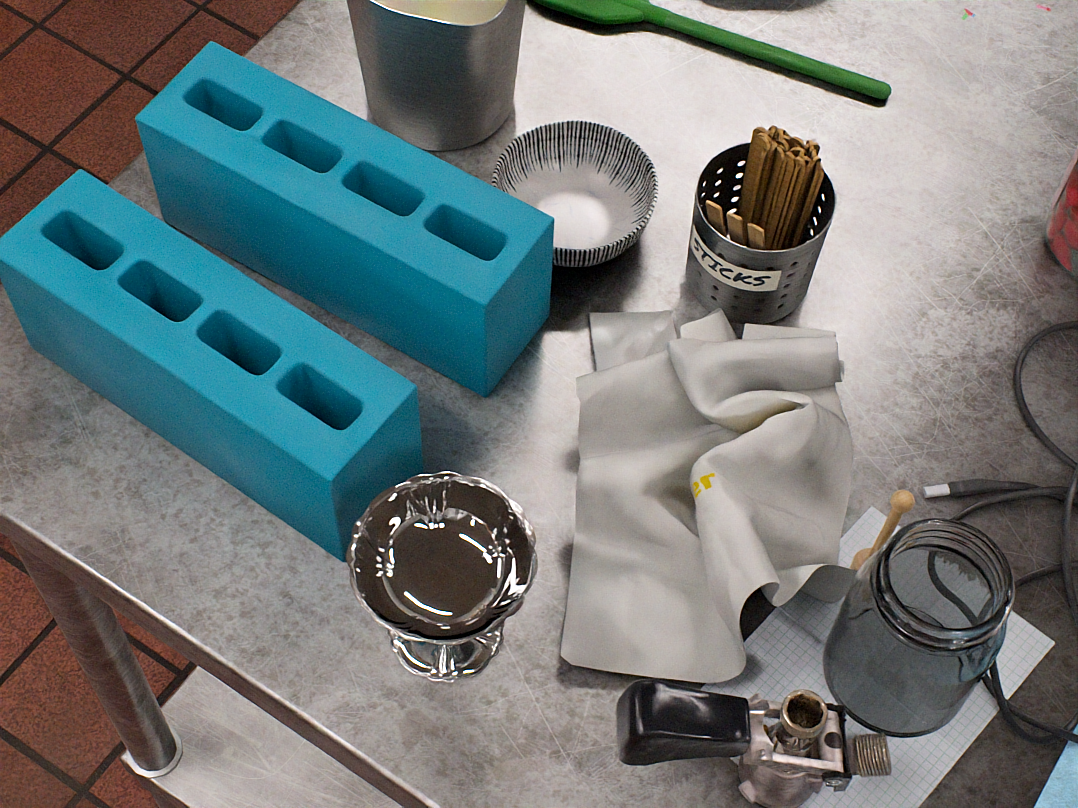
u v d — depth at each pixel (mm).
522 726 928
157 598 964
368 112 1151
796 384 977
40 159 2266
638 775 915
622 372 989
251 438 915
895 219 1111
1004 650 955
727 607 898
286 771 1589
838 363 966
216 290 947
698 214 1011
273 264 1058
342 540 951
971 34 1195
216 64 1033
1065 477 1013
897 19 1201
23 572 1953
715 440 987
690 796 909
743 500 914
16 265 954
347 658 947
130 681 1409
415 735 924
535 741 923
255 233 1038
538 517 994
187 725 1611
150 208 1106
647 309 1071
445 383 1041
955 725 932
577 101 1159
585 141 1104
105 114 2304
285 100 1019
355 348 929
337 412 947
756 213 1045
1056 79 1174
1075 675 949
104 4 2406
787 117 1154
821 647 954
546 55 1180
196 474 1005
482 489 899
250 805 1572
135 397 991
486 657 945
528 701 935
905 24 1199
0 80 2331
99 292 946
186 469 1007
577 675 943
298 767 1591
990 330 1067
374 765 916
